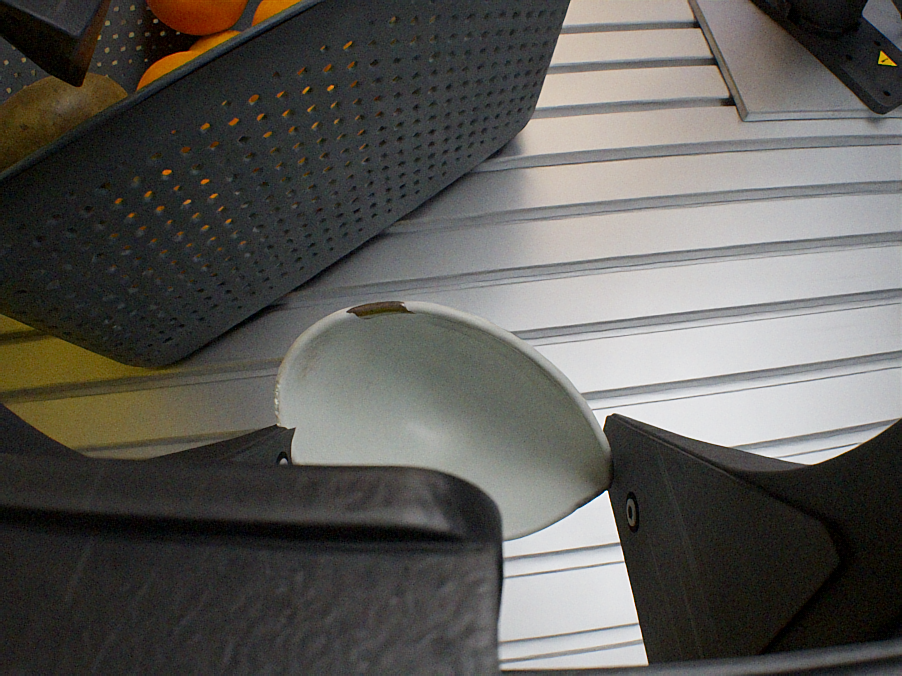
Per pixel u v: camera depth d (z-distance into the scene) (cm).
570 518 32.7
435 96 28.8
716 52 44.1
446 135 32.7
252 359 36.9
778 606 6.7
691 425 34.2
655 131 42.1
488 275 38.8
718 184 40.2
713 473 8.6
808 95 41.8
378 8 21.3
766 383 36.1
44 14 11.8
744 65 43.0
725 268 37.8
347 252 36.6
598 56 45.0
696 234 38.8
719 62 44.0
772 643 6.9
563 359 36.1
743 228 38.8
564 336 37.9
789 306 37.4
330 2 19.6
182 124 20.0
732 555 8.0
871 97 40.6
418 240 39.5
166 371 37.0
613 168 41.0
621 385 35.3
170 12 35.4
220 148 22.3
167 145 20.4
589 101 43.3
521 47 30.8
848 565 5.6
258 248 29.8
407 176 33.5
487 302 37.6
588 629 30.5
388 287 38.9
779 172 40.4
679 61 45.1
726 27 44.6
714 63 45.4
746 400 34.6
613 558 32.9
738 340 36.0
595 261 38.5
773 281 37.3
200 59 17.5
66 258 21.9
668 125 42.2
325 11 19.8
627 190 40.3
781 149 42.6
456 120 32.1
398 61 24.8
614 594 31.1
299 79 21.9
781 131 41.8
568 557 33.0
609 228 39.2
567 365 35.9
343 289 38.6
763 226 38.9
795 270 37.6
